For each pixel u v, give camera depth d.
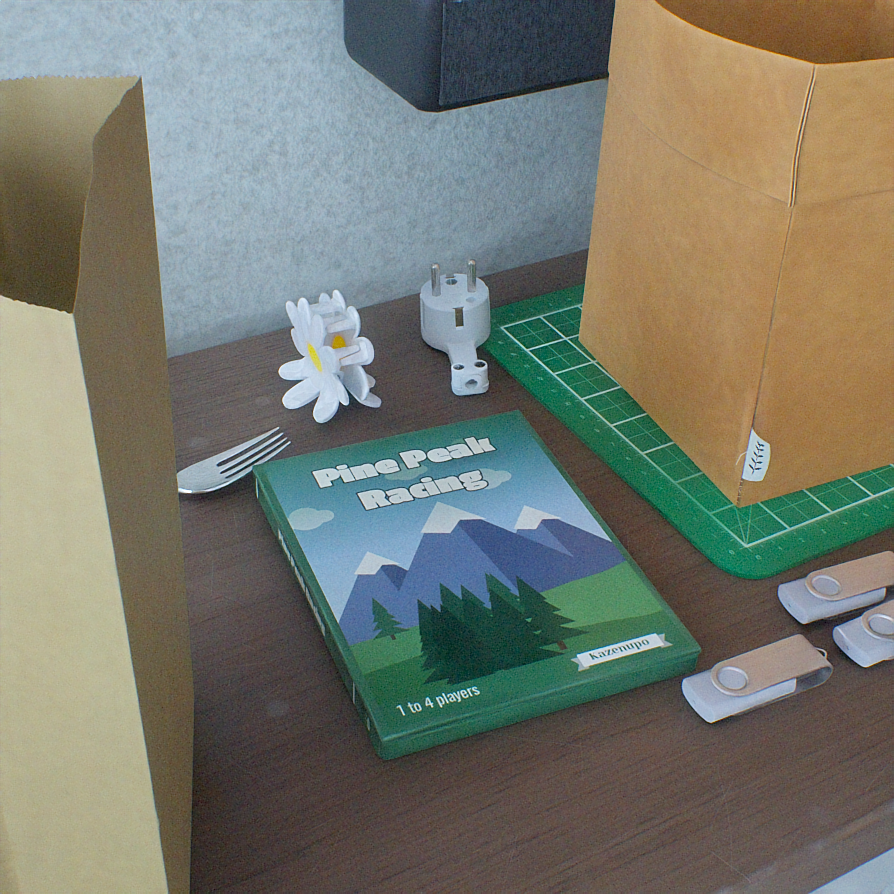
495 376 0.719
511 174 0.844
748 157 0.561
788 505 0.639
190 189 0.736
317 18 0.721
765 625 0.578
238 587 0.583
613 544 0.595
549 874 0.475
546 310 0.770
